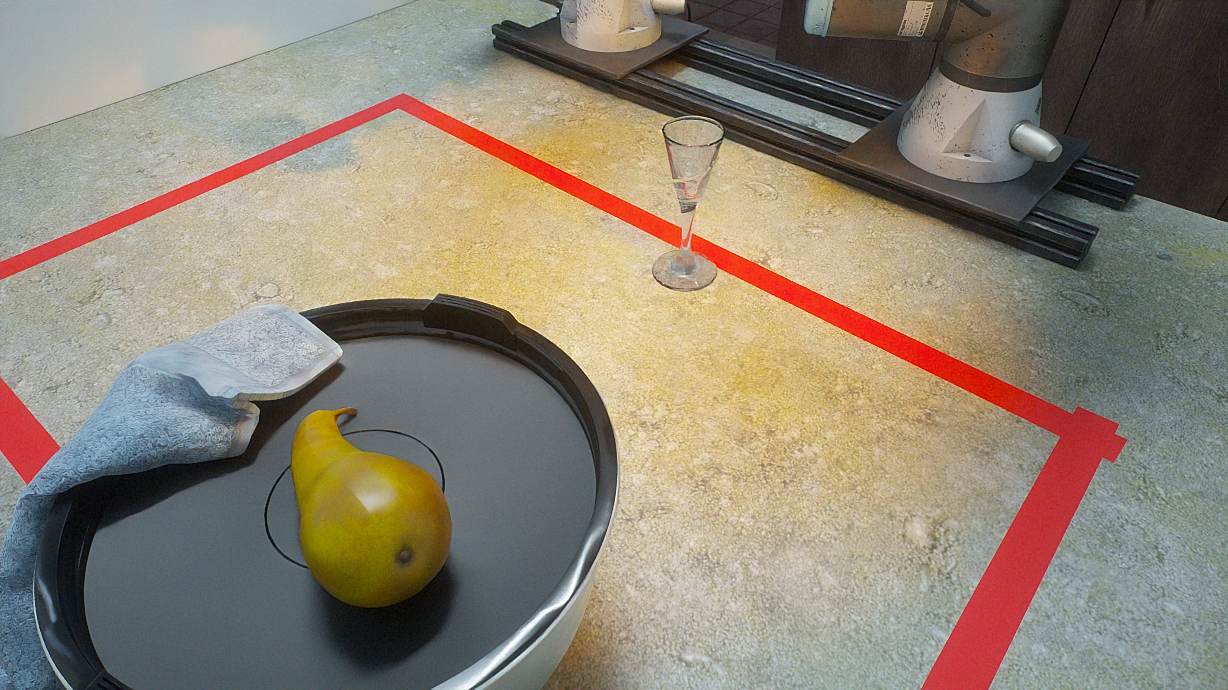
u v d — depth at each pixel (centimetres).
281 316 46.4
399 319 48.2
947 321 68.1
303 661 33.9
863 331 67.2
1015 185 76.9
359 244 76.8
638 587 49.9
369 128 93.7
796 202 81.7
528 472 41.1
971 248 75.7
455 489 40.3
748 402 61.4
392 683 33.2
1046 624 48.1
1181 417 60.1
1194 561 51.3
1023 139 73.9
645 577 50.4
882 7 70.5
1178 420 59.9
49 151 89.7
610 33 98.7
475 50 109.7
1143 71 179.9
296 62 106.9
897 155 81.2
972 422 59.8
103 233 78.2
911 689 45.3
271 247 76.5
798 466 56.8
